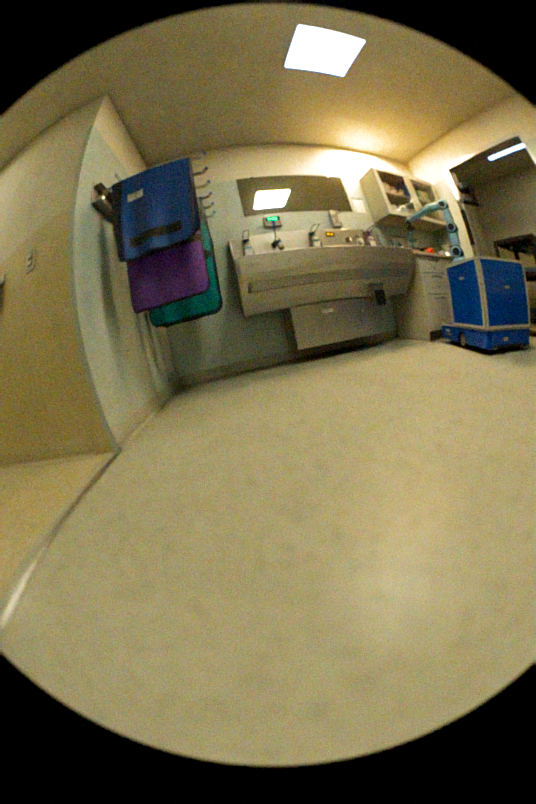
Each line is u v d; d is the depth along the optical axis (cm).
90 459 80.7
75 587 19.4
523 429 36.1
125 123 65.8
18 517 33.6
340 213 192.3
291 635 16.8
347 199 187.8
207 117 97.5
